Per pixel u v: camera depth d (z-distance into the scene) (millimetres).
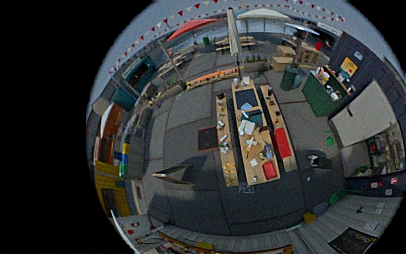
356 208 732
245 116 1654
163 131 2532
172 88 2737
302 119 2450
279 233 1343
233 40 1301
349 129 1565
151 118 2830
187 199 1804
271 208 1733
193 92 3029
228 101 2742
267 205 1767
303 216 1523
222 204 1798
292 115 2501
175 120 2643
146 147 2348
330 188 1734
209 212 1708
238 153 2212
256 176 1319
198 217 1629
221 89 2949
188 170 2086
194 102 2837
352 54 693
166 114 2786
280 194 1843
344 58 987
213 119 2552
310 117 2466
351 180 1477
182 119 2631
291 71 2097
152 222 1193
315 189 1793
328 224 926
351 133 1516
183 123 2575
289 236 1128
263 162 1385
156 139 2441
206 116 2601
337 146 2118
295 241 900
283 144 1700
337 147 2108
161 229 912
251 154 1430
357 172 1611
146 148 2333
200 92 2987
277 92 2803
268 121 2460
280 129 1779
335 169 1899
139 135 2206
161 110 2905
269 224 1572
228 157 1725
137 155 1848
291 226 1438
